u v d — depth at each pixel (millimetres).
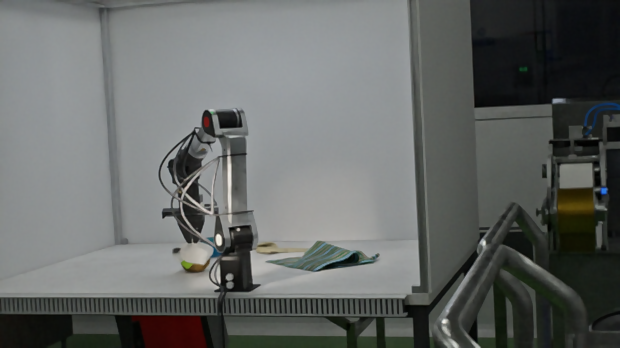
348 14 3239
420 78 2284
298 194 3330
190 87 3407
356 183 3273
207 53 3381
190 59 3399
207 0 3367
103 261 3106
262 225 3372
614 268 3160
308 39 3282
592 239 2946
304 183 3321
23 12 3001
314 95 3290
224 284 2465
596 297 3180
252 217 2510
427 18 2377
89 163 3352
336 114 3274
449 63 2686
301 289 2451
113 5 3440
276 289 2469
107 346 5166
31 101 3027
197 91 3401
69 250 3212
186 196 2495
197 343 4336
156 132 3453
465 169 2917
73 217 3242
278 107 3327
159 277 2744
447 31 2670
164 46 3422
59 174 3168
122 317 3494
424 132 2291
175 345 4341
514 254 1118
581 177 3162
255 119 3352
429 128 2356
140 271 2867
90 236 3343
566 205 2892
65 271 2941
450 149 2655
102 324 5523
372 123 3244
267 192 3359
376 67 3227
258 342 5081
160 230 3476
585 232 2906
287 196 3341
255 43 3332
